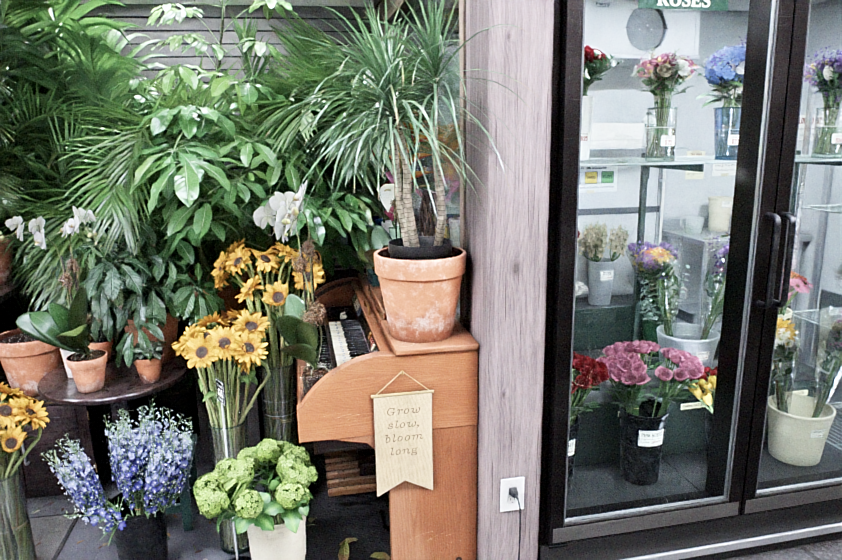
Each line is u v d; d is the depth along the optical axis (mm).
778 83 1986
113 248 2603
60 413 2811
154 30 3802
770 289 2077
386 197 2735
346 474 2880
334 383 2029
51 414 2804
